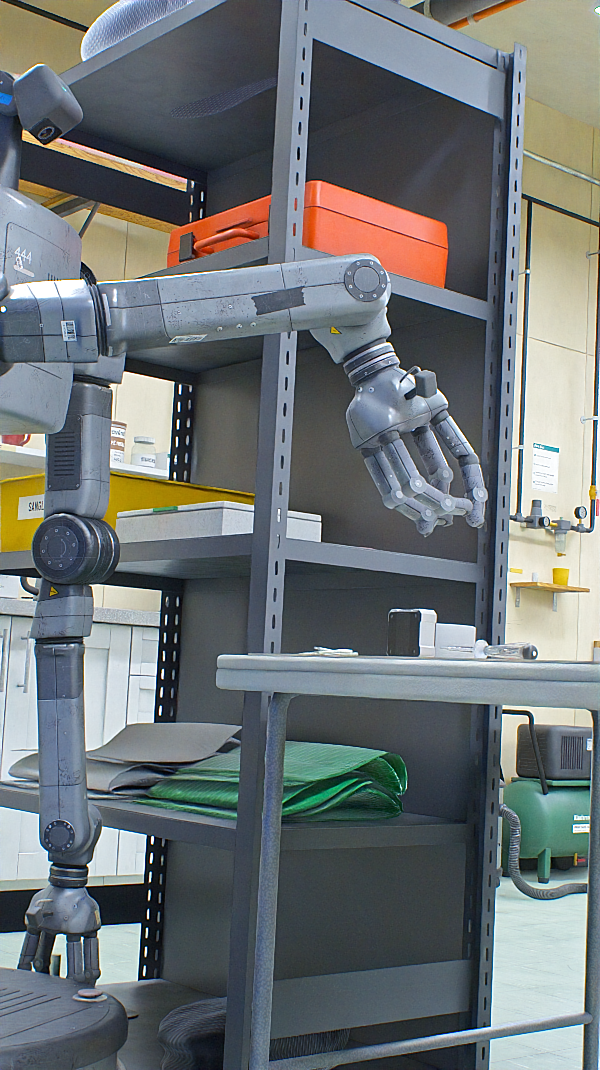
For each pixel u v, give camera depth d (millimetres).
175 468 3128
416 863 2478
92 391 2188
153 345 1547
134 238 5002
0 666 3943
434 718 2482
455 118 2599
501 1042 3021
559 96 6338
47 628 2183
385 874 2531
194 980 2908
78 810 2166
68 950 2202
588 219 6468
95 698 4139
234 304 1531
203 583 3021
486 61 2481
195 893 2936
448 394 2538
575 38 5778
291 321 1552
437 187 2615
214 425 3056
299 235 2139
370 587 2634
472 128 2563
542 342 6352
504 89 2474
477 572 2407
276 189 2152
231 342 2831
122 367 2243
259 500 2104
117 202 3041
